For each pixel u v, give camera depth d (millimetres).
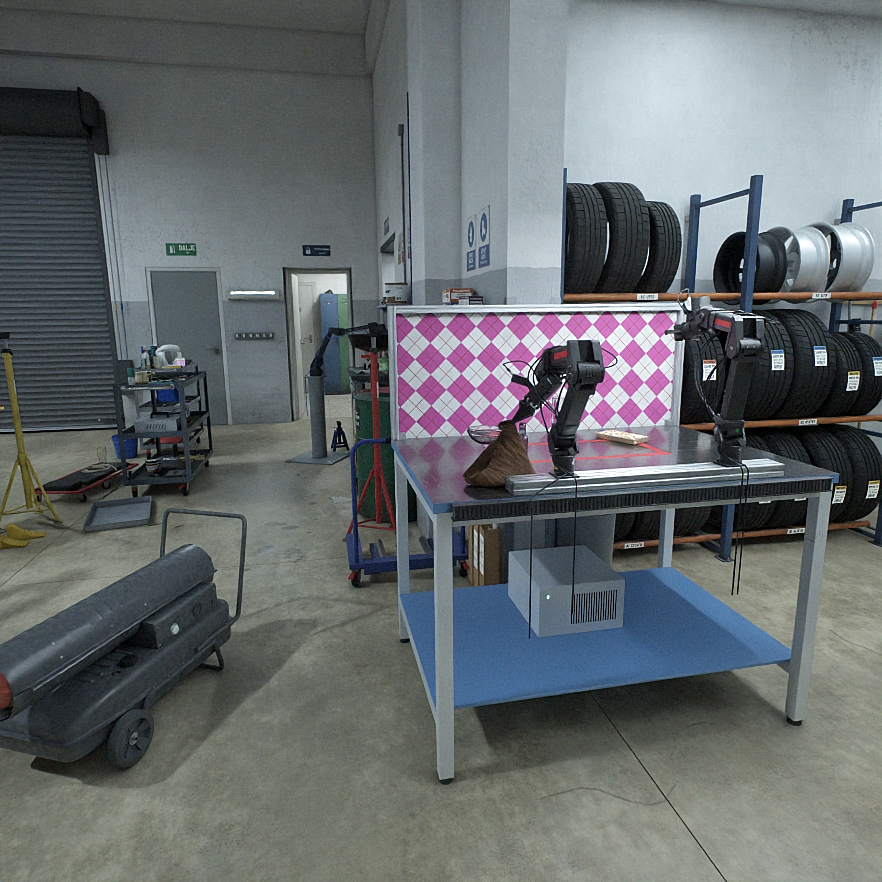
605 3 3490
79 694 1967
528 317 2626
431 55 3319
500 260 2810
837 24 3779
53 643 1887
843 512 3792
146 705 2095
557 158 2667
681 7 3577
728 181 3837
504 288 2771
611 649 2230
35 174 7337
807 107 3845
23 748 1915
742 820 1766
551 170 2672
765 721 2190
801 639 2103
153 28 7129
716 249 3909
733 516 3559
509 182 2647
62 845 1707
